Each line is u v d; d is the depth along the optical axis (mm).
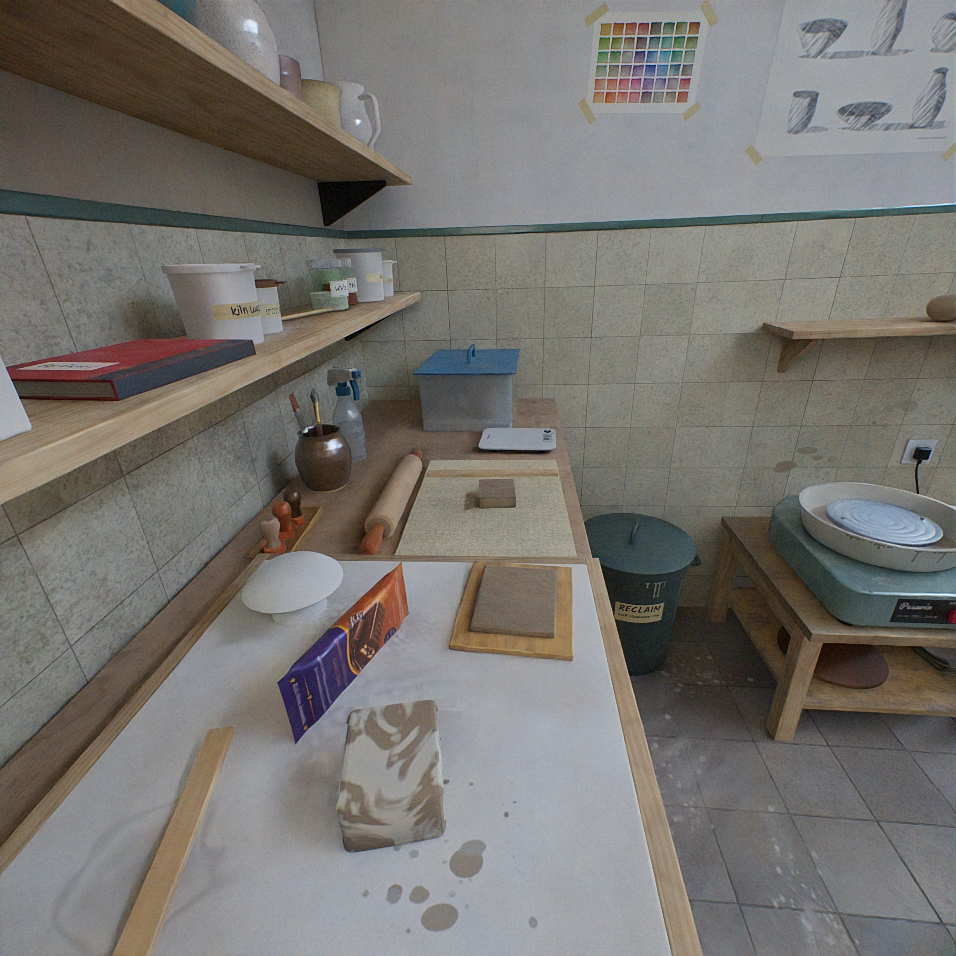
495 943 332
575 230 1460
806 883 1138
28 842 402
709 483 1763
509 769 439
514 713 491
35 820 419
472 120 1378
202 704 514
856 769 1373
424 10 1291
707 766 1386
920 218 1398
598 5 1264
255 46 688
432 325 1603
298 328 825
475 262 1517
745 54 1285
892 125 1324
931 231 1409
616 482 1786
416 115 1382
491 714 491
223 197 902
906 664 1522
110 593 645
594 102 1342
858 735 1465
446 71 1338
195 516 809
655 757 1413
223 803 421
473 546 812
